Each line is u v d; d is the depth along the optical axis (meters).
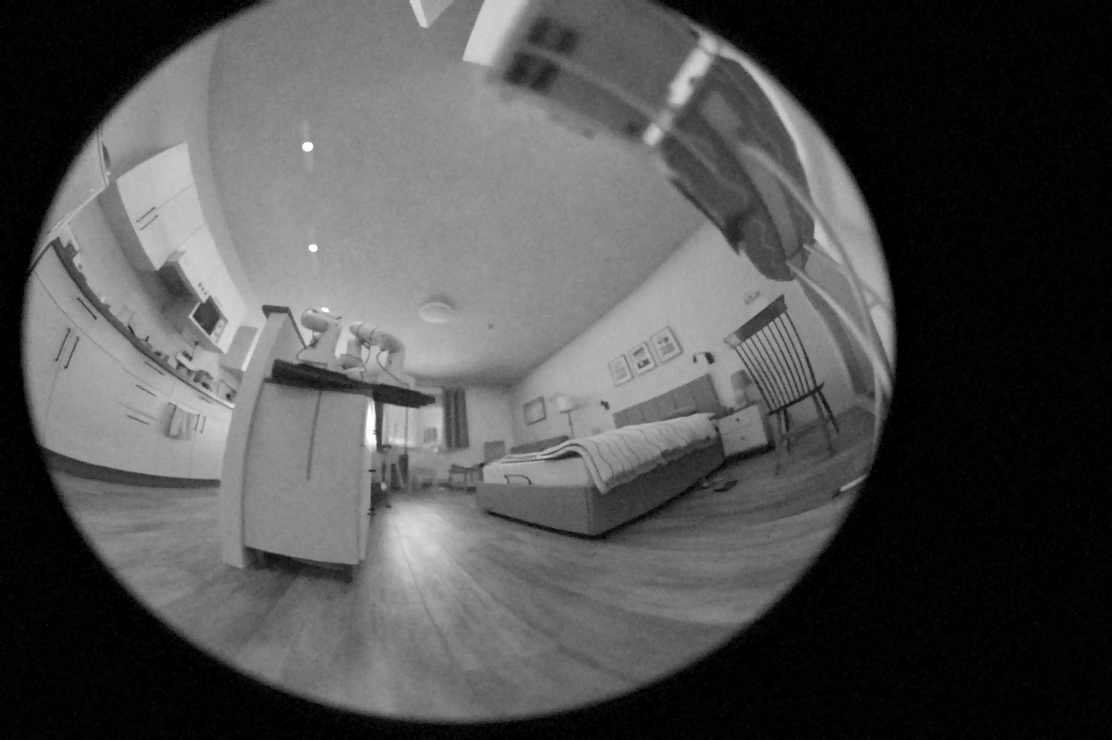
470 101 1.094
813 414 0.569
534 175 1.668
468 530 1.244
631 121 0.189
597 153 1.399
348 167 1.521
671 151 0.200
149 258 0.725
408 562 0.705
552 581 0.464
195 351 1.657
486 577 0.561
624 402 2.871
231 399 1.803
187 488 0.876
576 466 1.056
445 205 1.952
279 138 1.123
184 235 0.990
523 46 0.105
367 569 0.589
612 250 2.373
